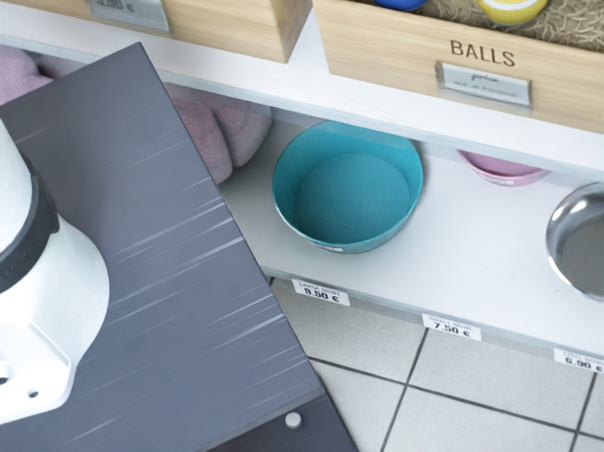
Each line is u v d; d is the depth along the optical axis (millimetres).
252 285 1211
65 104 1317
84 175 1281
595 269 1758
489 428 1972
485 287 1772
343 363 2043
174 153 1278
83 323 1195
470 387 2001
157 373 1188
